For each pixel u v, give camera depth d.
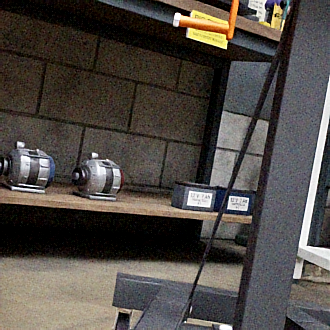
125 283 1.419
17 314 1.581
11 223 2.791
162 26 2.665
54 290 1.868
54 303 1.733
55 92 2.837
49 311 1.653
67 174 2.924
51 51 2.801
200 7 2.302
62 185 2.699
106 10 2.526
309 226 2.605
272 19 2.759
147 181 3.195
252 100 3.543
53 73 2.820
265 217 1.104
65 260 2.306
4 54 2.677
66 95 2.871
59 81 2.842
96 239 2.860
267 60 3.092
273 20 2.754
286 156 1.102
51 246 2.520
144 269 2.387
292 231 1.108
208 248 1.303
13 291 1.782
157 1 2.202
